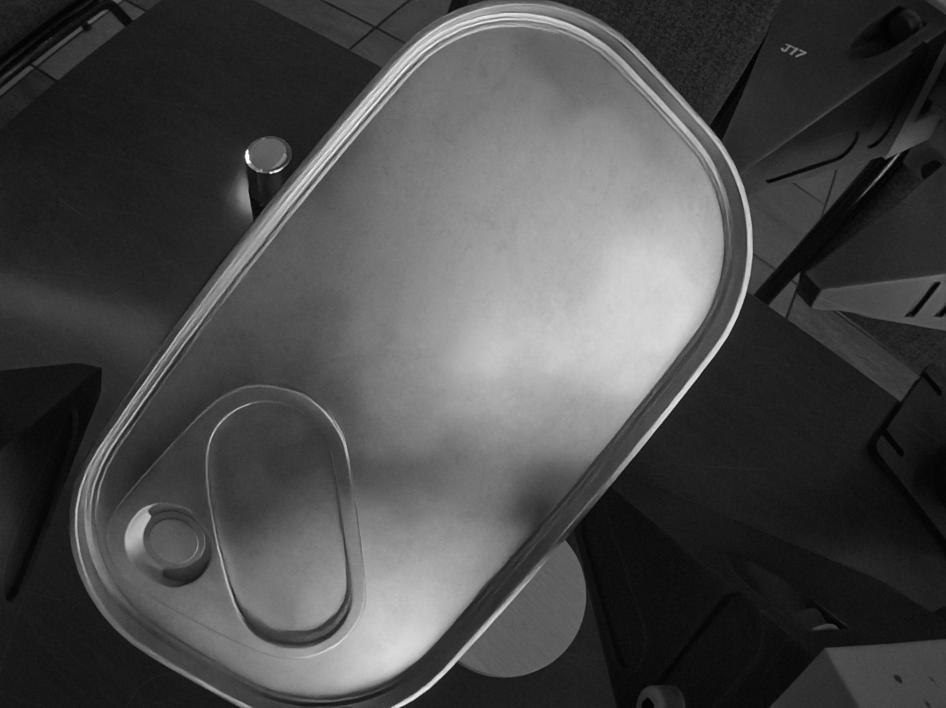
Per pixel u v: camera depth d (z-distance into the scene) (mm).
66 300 442
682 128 87
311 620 90
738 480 478
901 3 116
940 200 100
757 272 1524
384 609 92
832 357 539
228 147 516
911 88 123
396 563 91
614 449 95
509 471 92
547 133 84
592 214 87
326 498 87
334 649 92
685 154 88
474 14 77
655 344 93
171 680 361
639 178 88
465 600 95
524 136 83
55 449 82
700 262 92
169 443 81
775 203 1627
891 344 842
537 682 399
